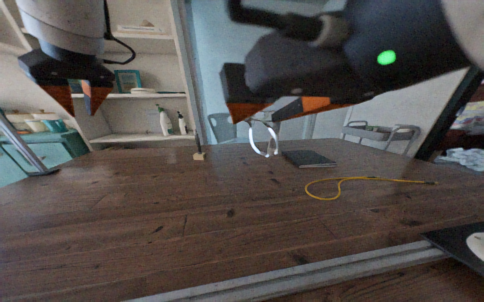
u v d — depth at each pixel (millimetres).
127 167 727
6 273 272
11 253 309
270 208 432
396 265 258
